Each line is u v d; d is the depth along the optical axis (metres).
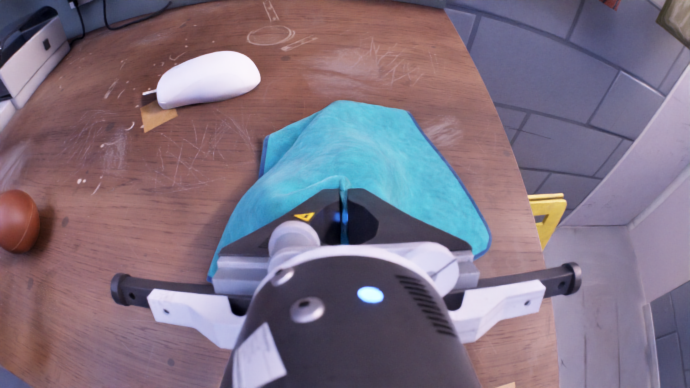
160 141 0.266
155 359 0.163
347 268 0.066
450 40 0.406
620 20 0.407
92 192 0.229
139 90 0.310
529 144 0.793
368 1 0.462
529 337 0.189
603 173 0.879
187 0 0.445
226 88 0.285
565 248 1.245
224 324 0.079
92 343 0.157
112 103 0.297
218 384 0.162
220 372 0.167
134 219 0.219
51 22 0.309
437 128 0.296
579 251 1.239
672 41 0.383
